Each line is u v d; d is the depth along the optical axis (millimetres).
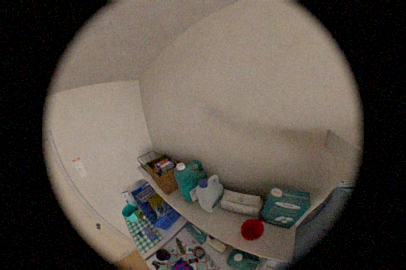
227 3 177
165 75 568
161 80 612
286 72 208
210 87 406
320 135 182
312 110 188
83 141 466
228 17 223
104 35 164
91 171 506
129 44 320
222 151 477
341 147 89
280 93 247
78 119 417
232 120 394
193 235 450
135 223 548
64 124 295
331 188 144
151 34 316
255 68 268
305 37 108
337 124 127
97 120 584
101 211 478
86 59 211
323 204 135
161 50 501
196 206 450
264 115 307
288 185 295
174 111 616
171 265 239
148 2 120
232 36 259
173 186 581
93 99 523
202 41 338
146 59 552
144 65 629
